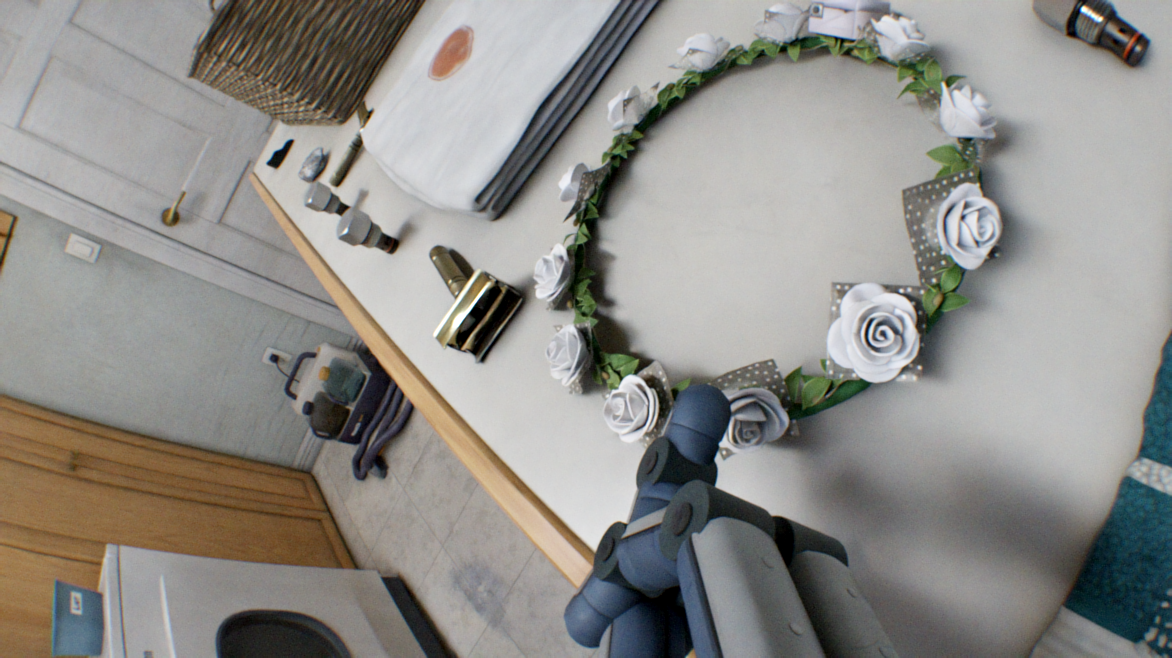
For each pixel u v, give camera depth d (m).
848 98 0.193
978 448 0.131
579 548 0.204
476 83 0.326
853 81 0.194
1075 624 0.094
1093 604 0.093
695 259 0.215
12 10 0.885
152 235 1.470
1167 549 0.084
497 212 0.304
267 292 1.819
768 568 0.071
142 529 1.257
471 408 0.270
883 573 0.136
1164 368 0.097
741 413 0.151
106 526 1.160
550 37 0.288
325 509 1.994
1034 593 0.108
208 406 1.817
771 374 0.154
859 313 0.135
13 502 0.953
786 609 0.063
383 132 0.401
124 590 0.862
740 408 0.153
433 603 1.492
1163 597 0.081
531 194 0.298
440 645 1.420
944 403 0.141
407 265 0.360
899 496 0.141
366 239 0.356
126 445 1.526
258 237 1.742
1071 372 0.119
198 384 1.763
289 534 1.711
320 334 2.040
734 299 0.198
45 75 1.053
